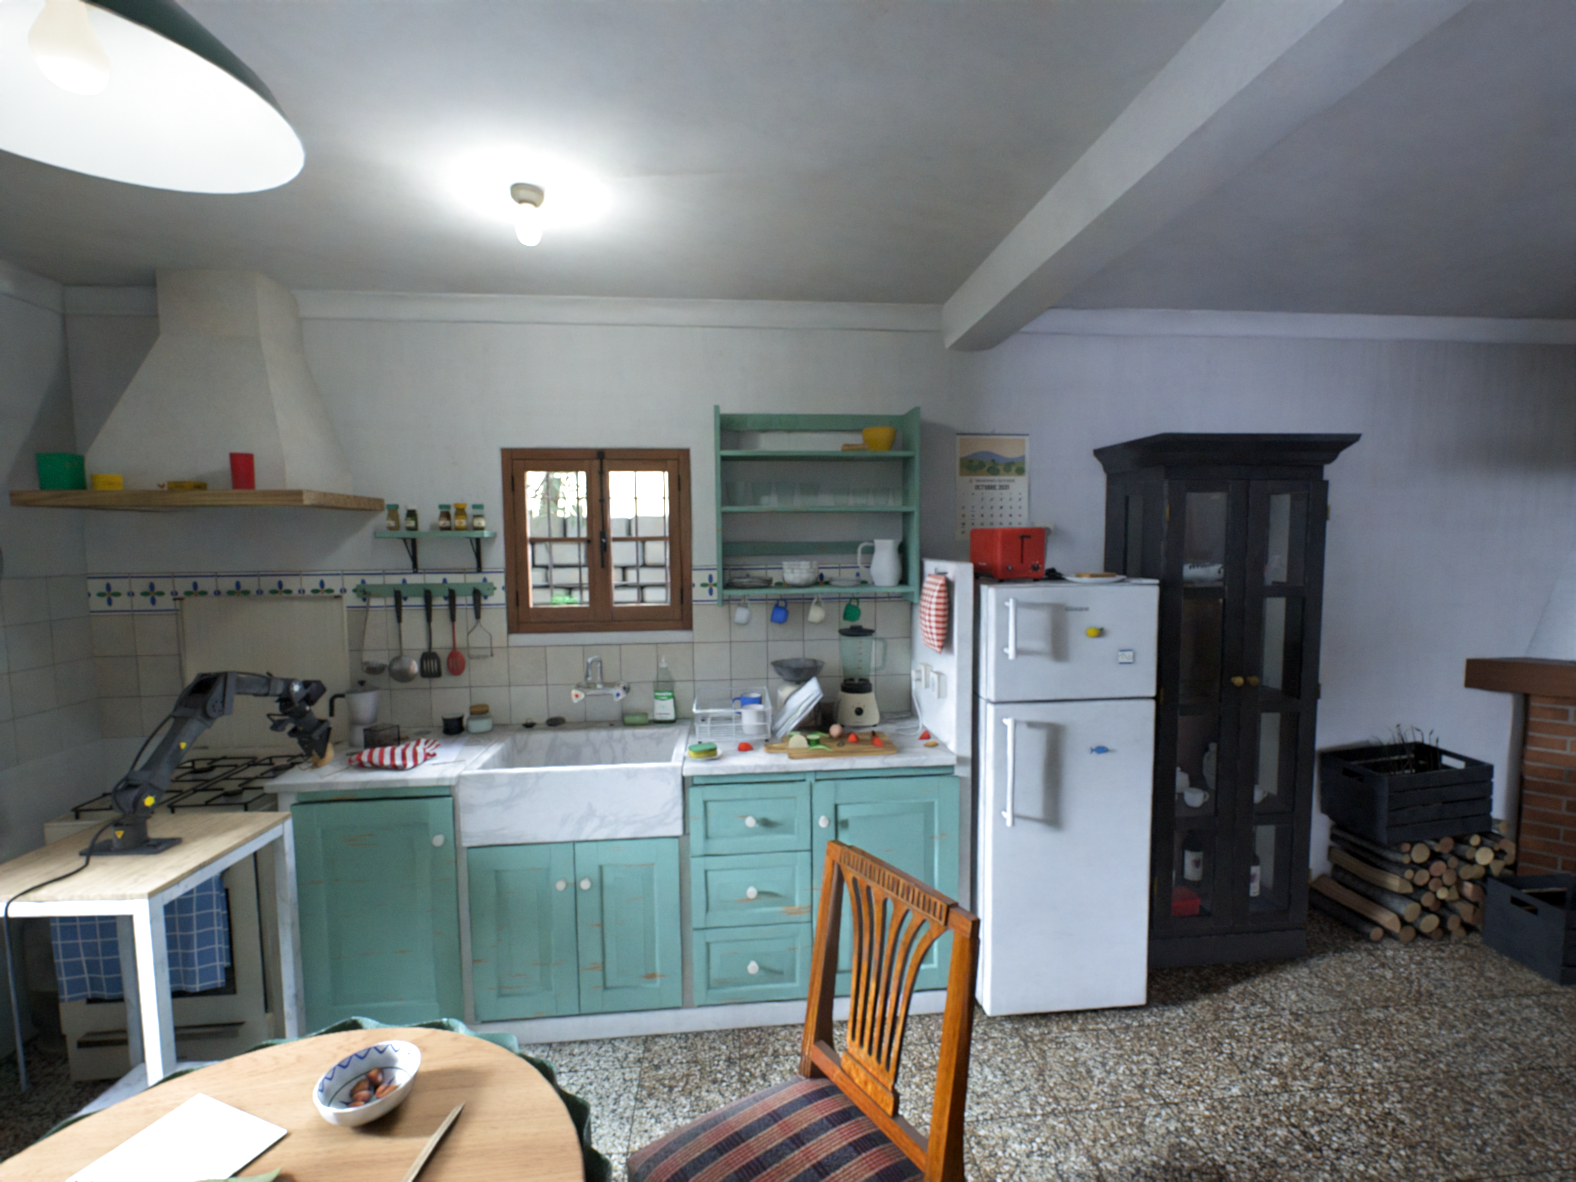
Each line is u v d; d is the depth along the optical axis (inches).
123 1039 80.42
